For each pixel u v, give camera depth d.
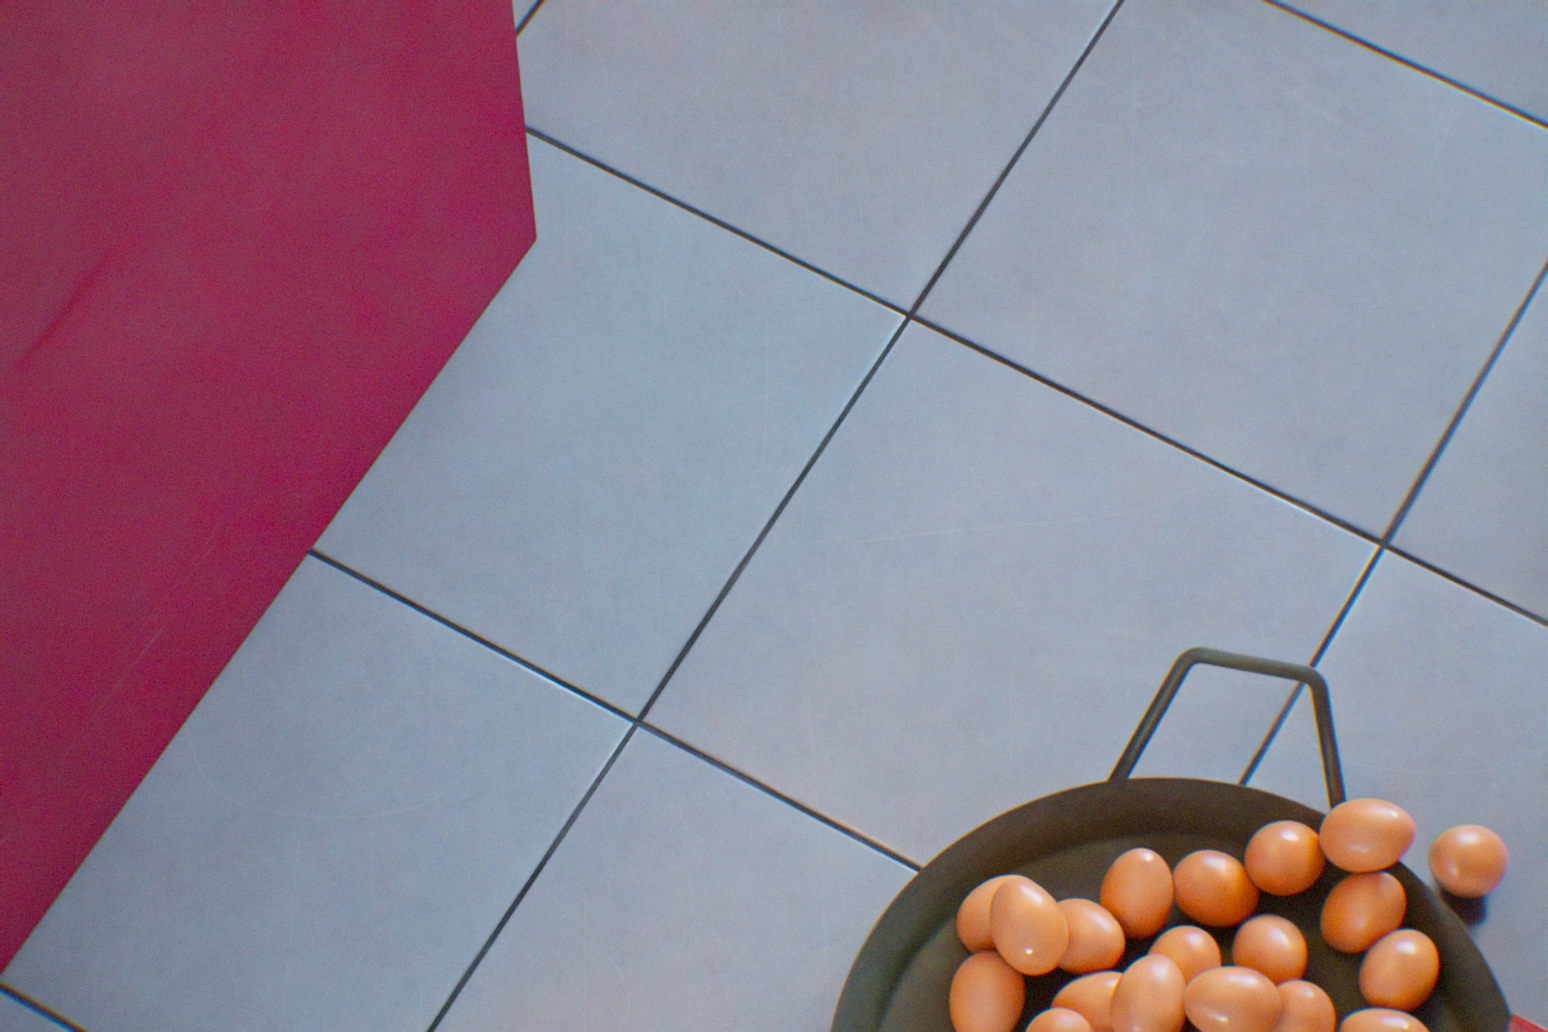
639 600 2.623
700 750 2.573
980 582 2.627
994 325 2.719
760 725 2.580
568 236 2.756
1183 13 2.838
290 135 2.330
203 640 2.548
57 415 2.225
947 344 2.713
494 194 2.646
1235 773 2.561
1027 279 2.736
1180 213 2.760
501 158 2.629
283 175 2.345
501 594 2.627
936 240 2.751
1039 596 2.622
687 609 2.620
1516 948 2.503
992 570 2.631
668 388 2.698
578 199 2.770
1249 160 2.780
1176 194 2.767
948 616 2.616
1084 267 2.740
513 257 2.727
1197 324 2.718
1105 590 2.623
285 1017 2.489
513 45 2.563
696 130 2.796
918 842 2.541
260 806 2.557
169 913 2.523
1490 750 2.567
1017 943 2.435
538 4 2.849
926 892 2.499
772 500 2.657
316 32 2.299
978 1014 2.443
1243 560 2.633
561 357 2.711
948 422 2.684
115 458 2.315
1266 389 2.693
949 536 2.643
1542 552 2.633
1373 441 2.674
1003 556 2.636
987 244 2.749
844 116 2.800
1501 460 2.666
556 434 2.683
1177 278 2.735
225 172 2.276
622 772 2.566
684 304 2.729
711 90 2.811
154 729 2.542
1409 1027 2.434
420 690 2.594
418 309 2.619
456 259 2.638
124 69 2.114
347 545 2.645
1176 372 2.700
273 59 2.266
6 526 2.230
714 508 2.655
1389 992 2.447
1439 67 2.815
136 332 2.266
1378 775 2.559
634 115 2.802
